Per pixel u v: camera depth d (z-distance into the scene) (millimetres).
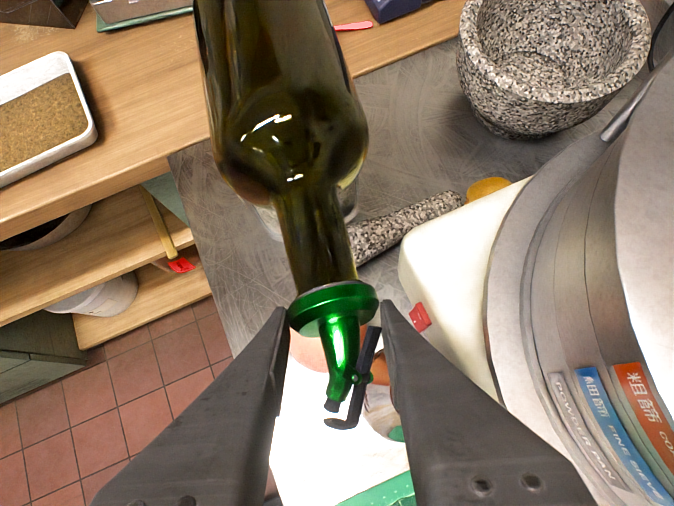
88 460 1253
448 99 555
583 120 454
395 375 142
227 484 99
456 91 558
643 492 211
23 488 1242
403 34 595
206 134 567
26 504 1227
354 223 468
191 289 1265
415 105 556
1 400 1205
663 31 524
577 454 260
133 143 571
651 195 176
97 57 624
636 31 427
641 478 202
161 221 949
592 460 247
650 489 200
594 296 201
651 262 167
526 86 412
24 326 1064
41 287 928
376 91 568
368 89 570
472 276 342
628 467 209
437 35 590
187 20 634
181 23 633
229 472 102
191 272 1282
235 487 99
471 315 332
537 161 518
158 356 1335
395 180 524
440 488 95
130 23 621
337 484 423
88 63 622
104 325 1250
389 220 466
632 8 435
